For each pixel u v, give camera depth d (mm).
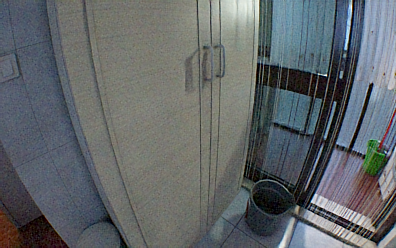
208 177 763
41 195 577
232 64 666
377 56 1034
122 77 347
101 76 310
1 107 408
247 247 928
